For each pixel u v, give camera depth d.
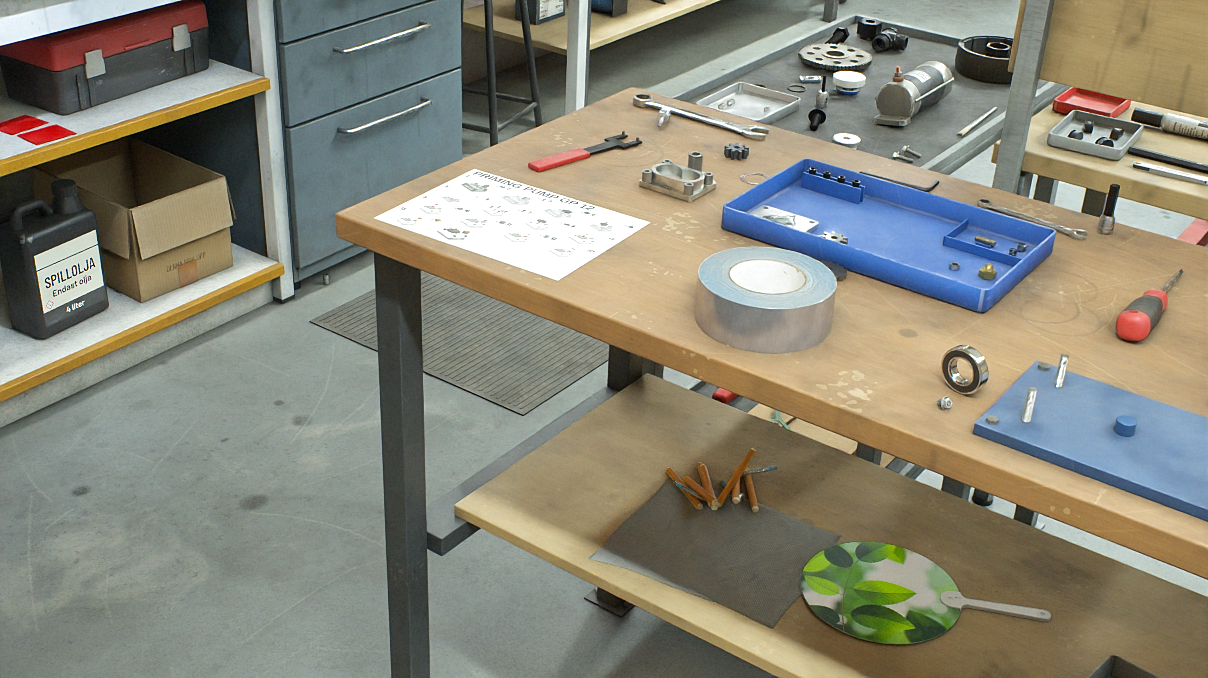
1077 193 4.156
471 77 4.775
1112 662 1.685
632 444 2.091
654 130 1.952
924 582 1.834
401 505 1.863
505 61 4.895
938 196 1.716
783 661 1.698
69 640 2.338
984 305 1.513
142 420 2.914
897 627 1.755
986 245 1.654
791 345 1.426
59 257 2.924
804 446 2.105
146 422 2.908
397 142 3.487
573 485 1.995
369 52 3.309
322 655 2.330
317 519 2.648
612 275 1.563
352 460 2.819
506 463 2.067
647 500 1.971
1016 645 1.740
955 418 1.334
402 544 1.894
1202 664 1.725
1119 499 1.230
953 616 1.778
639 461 2.053
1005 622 1.777
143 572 2.495
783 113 2.122
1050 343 1.468
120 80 2.931
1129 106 2.103
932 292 1.541
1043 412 1.326
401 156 3.515
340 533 2.614
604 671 2.324
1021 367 1.422
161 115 2.886
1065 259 1.646
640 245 1.632
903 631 1.749
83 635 2.350
